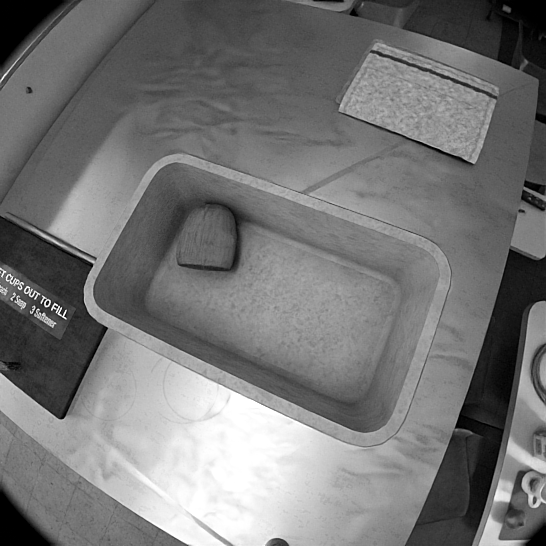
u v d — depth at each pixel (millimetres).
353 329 399
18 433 1833
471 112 454
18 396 411
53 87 521
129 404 399
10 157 502
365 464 361
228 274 430
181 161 368
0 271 443
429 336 297
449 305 400
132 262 384
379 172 455
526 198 1483
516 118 465
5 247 454
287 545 340
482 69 494
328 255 424
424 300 325
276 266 428
